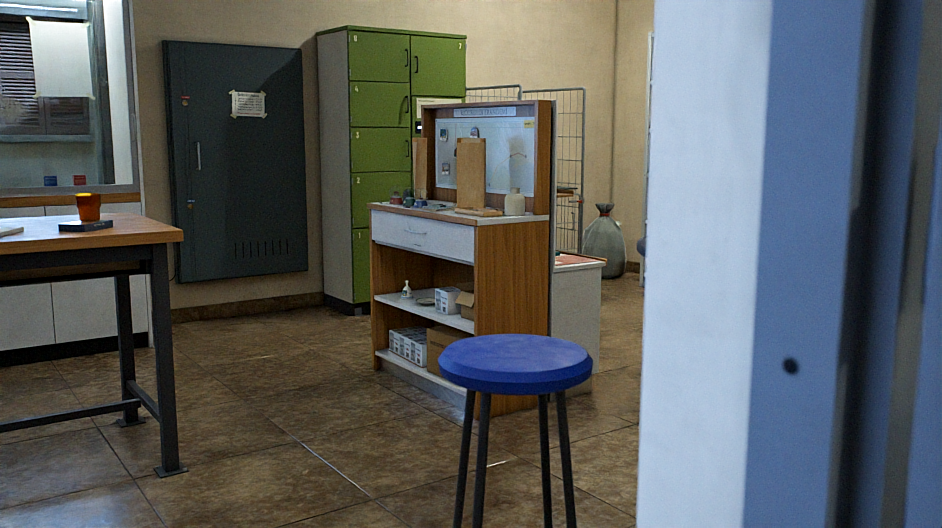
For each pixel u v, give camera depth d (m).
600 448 3.186
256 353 4.526
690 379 0.924
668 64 0.910
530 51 6.570
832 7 0.710
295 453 3.127
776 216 0.774
